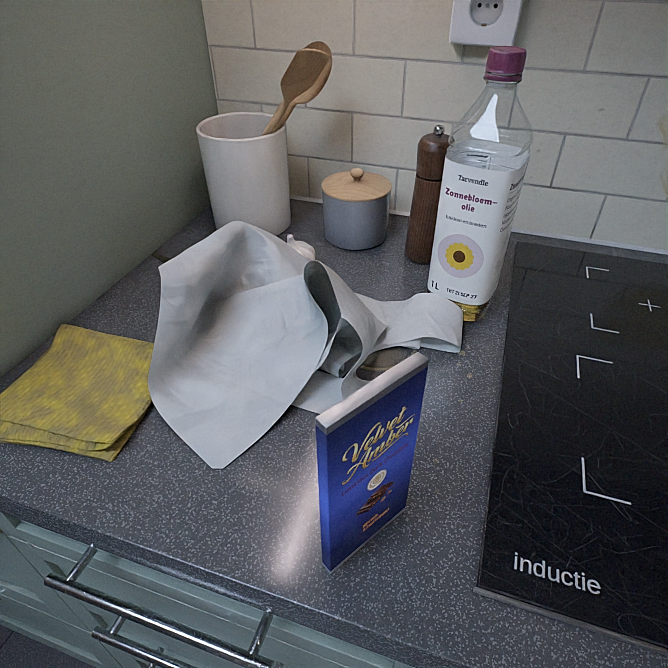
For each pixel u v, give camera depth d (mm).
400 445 327
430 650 324
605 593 345
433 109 691
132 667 834
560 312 593
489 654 322
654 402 482
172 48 664
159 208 707
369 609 343
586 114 636
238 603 473
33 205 512
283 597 349
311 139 776
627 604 340
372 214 680
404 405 300
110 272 639
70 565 555
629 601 341
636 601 341
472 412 480
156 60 640
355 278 660
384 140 740
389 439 310
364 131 741
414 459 439
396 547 377
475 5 597
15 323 520
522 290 628
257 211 704
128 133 619
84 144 558
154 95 649
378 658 439
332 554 343
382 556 372
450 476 425
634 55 583
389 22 643
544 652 323
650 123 619
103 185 597
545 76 624
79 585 453
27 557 595
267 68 730
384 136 736
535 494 405
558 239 741
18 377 517
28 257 519
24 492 413
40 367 512
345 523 331
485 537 377
